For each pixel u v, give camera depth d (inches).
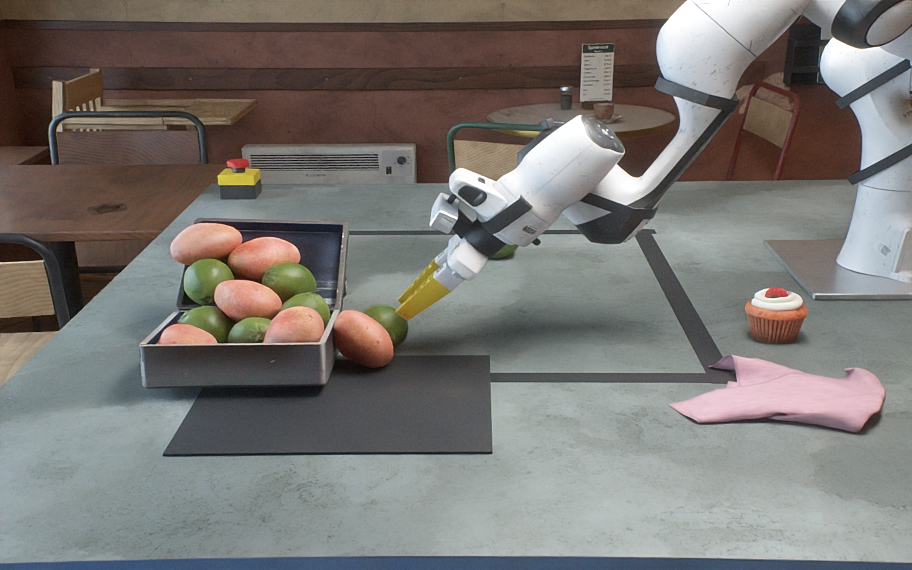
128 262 122.11
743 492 42.56
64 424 48.81
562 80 159.03
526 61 158.55
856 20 51.65
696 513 41.07
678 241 75.52
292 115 160.73
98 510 41.74
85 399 51.30
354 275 68.79
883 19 51.50
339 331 52.97
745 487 42.93
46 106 159.80
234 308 54.05
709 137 53.82
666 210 83.60
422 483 43.26
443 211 52.56
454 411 49.24
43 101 159.54
